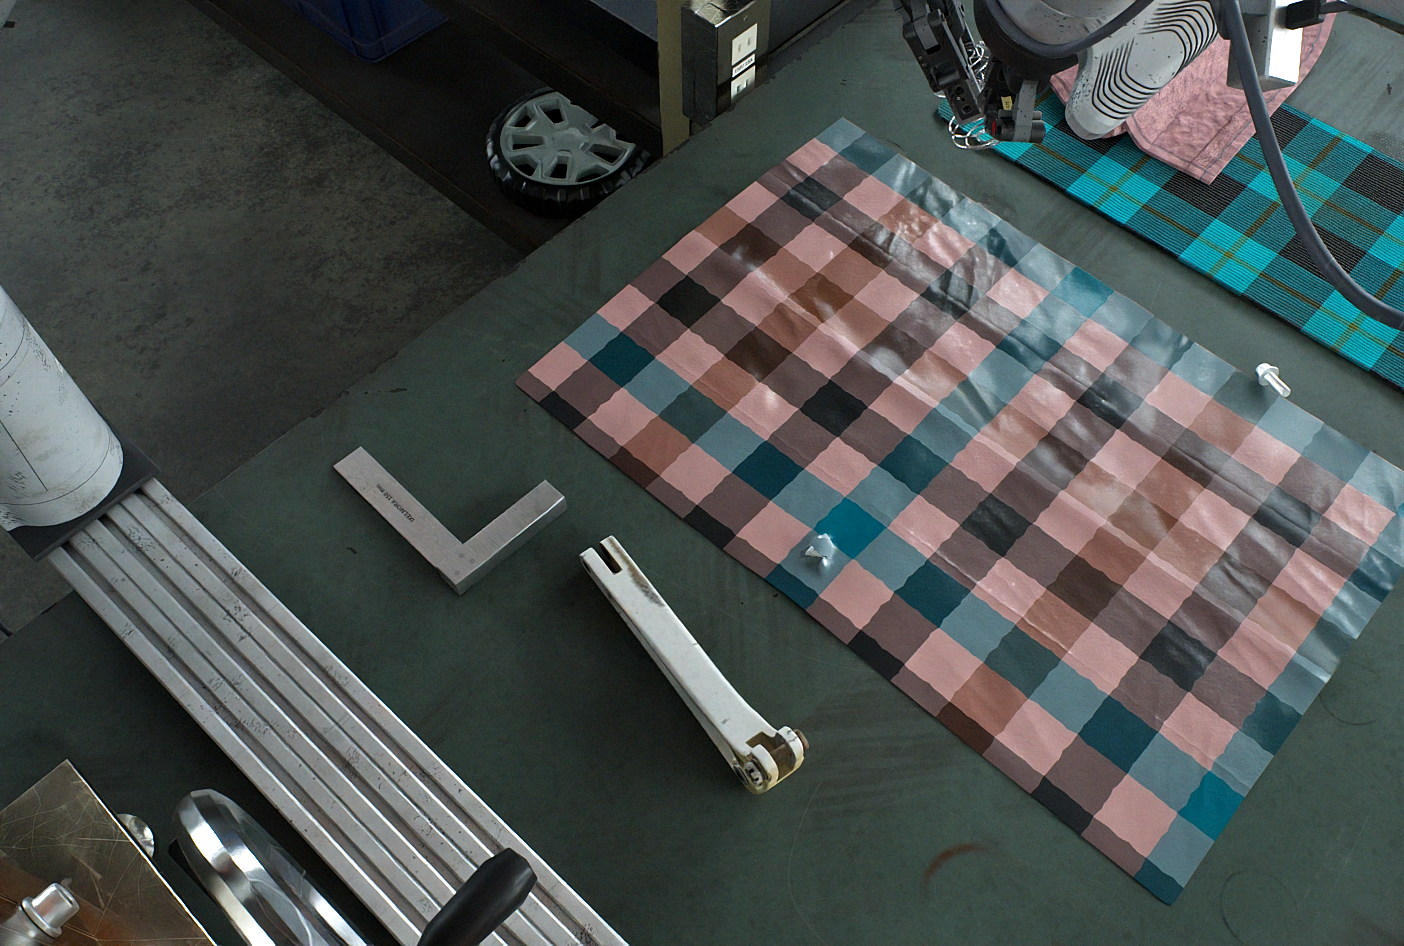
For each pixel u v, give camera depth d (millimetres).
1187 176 1071
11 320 722
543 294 997
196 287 1814
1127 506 886
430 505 885
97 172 1947
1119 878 741
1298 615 838
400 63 1878
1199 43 566
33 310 1787
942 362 959
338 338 1761
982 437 916
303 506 884
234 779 772
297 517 879
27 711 796
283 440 916
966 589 848
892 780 774
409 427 923
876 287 1002
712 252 1019
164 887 650
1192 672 814
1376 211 1049
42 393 757
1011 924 725
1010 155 1085
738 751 735
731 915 728
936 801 766
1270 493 893
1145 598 844
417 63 1878
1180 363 959
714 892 735
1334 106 1128
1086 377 950
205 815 379
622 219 1044
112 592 817
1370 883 740
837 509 882
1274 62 584
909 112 1121
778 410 932
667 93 1201
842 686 809
